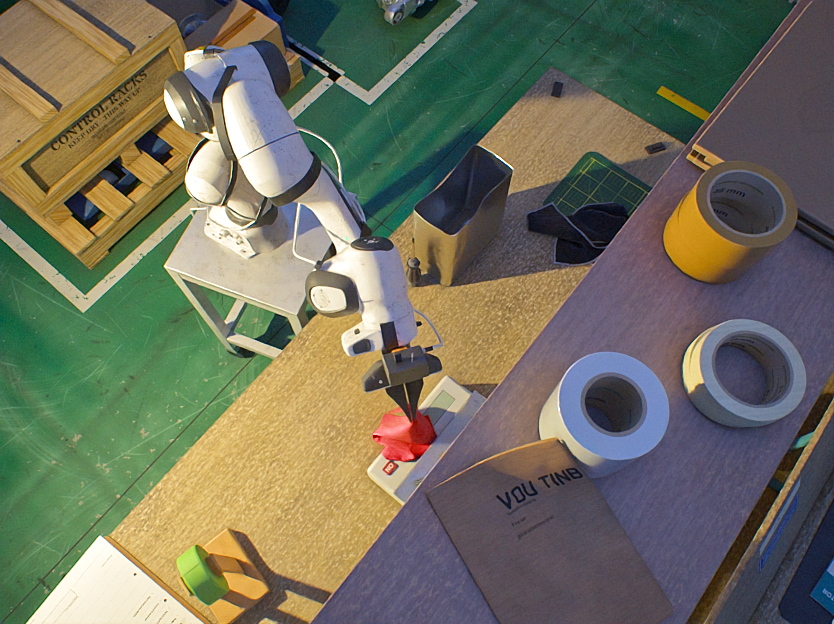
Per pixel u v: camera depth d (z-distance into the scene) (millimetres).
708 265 715
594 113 1715
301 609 1254
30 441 2245
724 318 730
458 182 1443
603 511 633
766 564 1187
